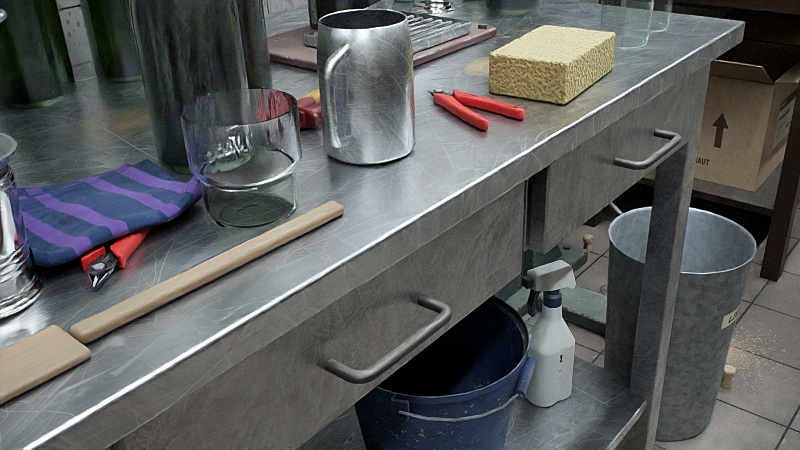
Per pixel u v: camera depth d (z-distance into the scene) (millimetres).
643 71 909
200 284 518
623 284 1454
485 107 805
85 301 511
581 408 1362
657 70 911
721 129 2085
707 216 1554
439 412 1053
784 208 1976
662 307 1280
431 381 1335
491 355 1265
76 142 769
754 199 2053
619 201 2520
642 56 964
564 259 2128
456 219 646
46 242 573
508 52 836
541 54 824
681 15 1143
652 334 1313
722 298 1394
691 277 1363
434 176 667
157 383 444
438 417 1041
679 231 1223
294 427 572
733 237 1515
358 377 566
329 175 677
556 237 834
